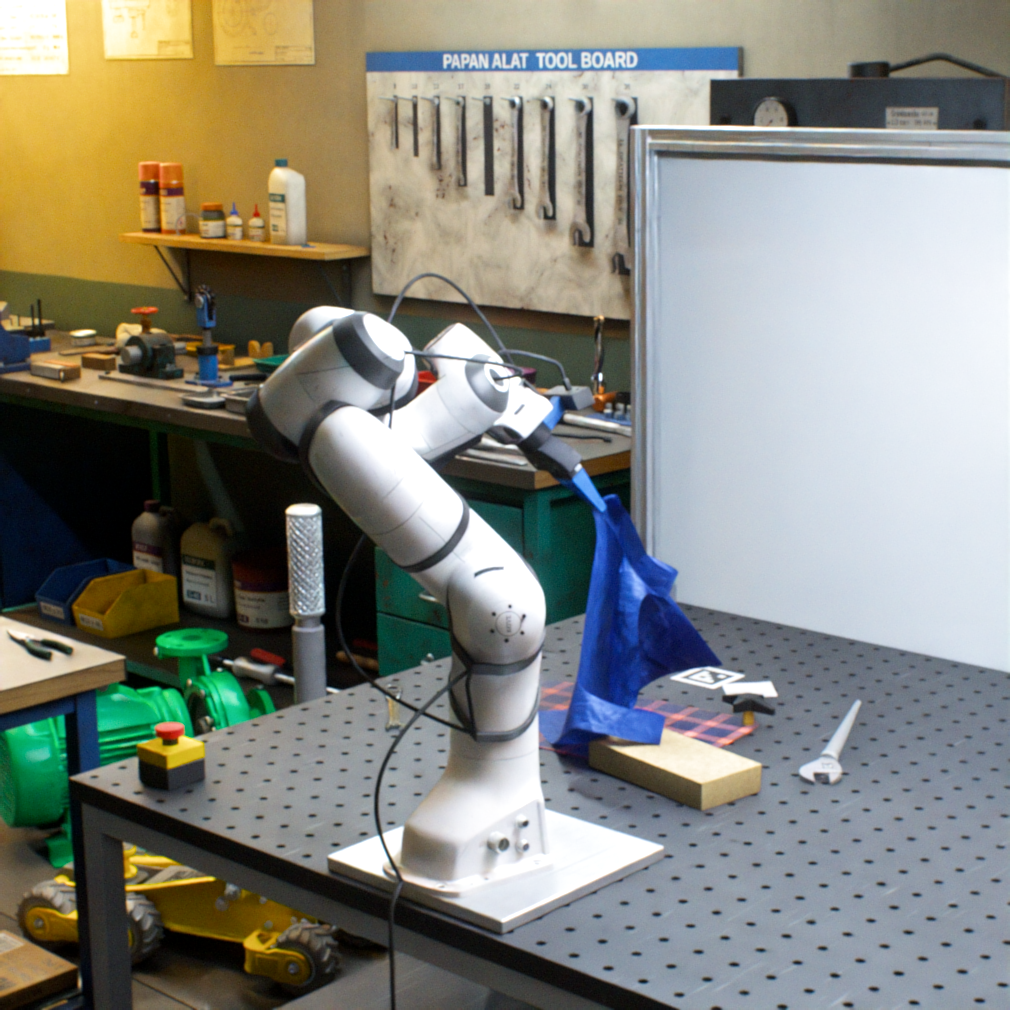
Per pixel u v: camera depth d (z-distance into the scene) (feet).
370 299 17.842
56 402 17.456
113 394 16.727
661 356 12.240
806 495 11.693
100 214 20.402
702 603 12.350
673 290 12.094
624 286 15.720
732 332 11.853
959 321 10.830
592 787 9.371
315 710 10.527
